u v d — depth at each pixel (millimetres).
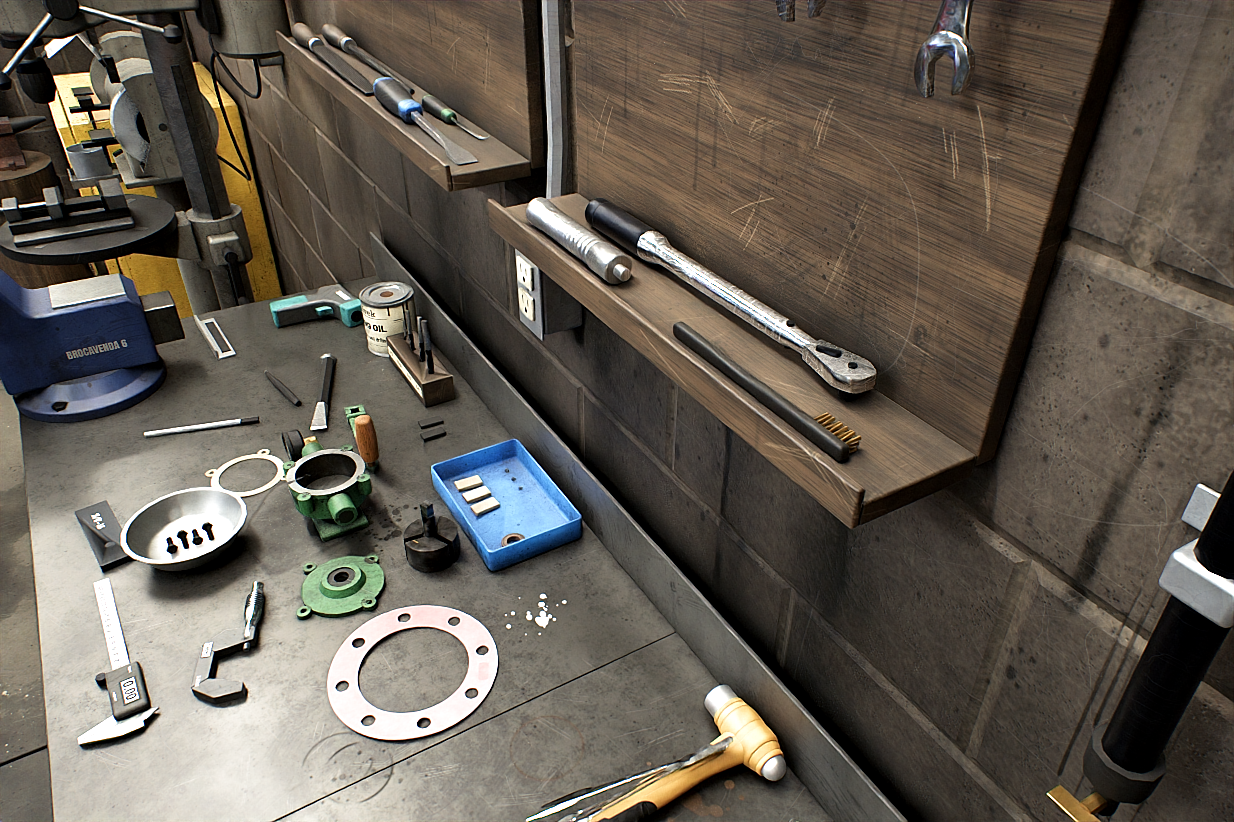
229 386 1451
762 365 655
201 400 1418
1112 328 488
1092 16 430
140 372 1433
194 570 1110
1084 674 572
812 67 595
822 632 815
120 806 856
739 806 854
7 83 1525
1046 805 635
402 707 944
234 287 1910
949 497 631
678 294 748
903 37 526
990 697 654
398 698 953
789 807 853
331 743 909
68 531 1168
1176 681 452
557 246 826
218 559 1125
